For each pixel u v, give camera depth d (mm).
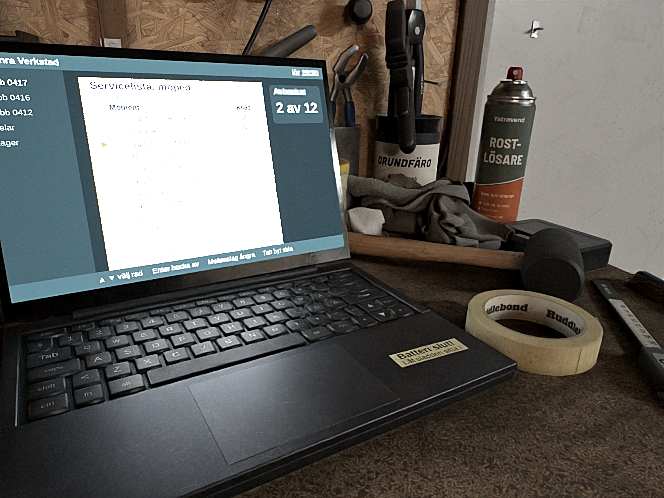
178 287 415
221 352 335
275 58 462
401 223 646
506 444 281
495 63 1014
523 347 347
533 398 323
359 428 268
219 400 284
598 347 358
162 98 409
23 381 300
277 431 261
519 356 351
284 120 466
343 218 500
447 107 869
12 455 239
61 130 371
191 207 421
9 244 353
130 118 396
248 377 307
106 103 387
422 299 465
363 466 261
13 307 355
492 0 841
